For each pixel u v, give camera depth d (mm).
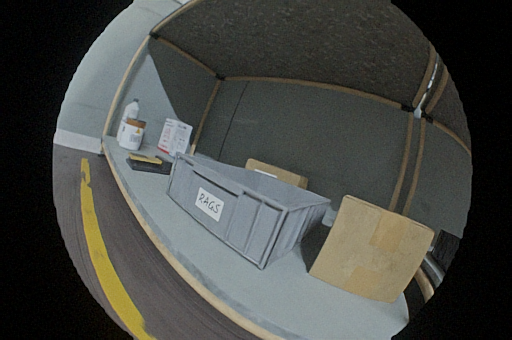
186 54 872
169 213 266
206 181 277
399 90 538
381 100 664
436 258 239
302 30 488
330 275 211
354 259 199
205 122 1291
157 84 869
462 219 341
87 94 470
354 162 774
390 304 146
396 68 426
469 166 335
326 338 98
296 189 539
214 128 1232
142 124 598
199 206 278
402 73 427
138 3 356
